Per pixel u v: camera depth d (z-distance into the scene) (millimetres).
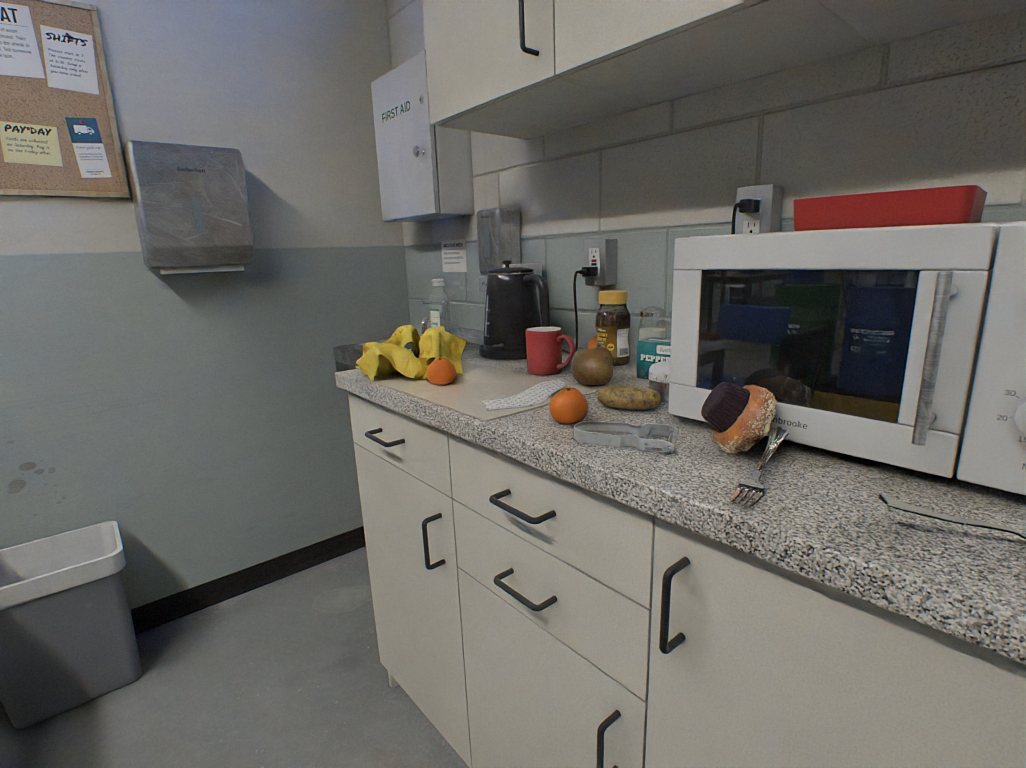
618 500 620
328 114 1833
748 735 563
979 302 492
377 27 1890
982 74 751
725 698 578
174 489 1714
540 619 821
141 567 1687
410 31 1808
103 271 1501
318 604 1840
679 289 736
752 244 647
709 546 559
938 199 601
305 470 1994
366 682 1488
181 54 1532
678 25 761
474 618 983
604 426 754
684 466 629
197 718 1377
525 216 1544
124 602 1449
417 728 1334
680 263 727
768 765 551
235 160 1559
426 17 1209
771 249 630
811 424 633
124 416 1592
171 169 1460
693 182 1129
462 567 981
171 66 1521
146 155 1418
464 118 1226
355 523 2169
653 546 623
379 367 1142
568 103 1132
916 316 532
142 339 1591
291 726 1348
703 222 1129
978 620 370
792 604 499
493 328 1326
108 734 1330
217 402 1757
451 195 1653
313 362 1946
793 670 510
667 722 653
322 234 1890
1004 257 472
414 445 1038
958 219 593
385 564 1273
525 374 1150
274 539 1959
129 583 1672
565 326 1504
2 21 1270
